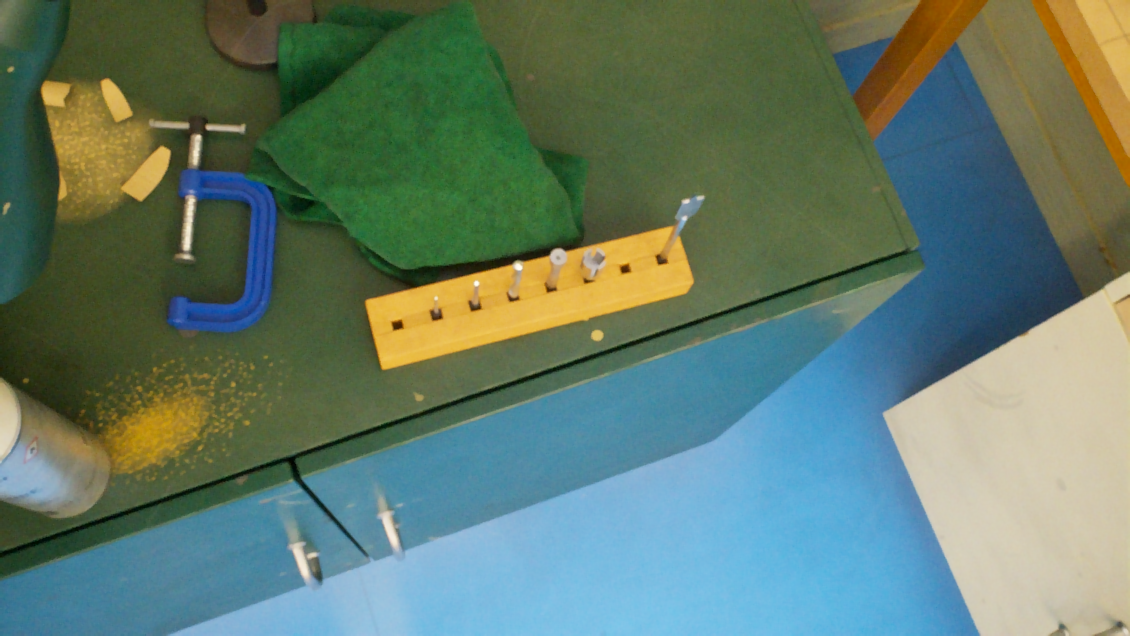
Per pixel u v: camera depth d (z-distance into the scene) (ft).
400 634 5.373
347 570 5.222
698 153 3.105
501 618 5.434
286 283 2.899
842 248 3.061
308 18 3.070
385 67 2.898
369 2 3.150
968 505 5.037
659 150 3.097
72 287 2.848
